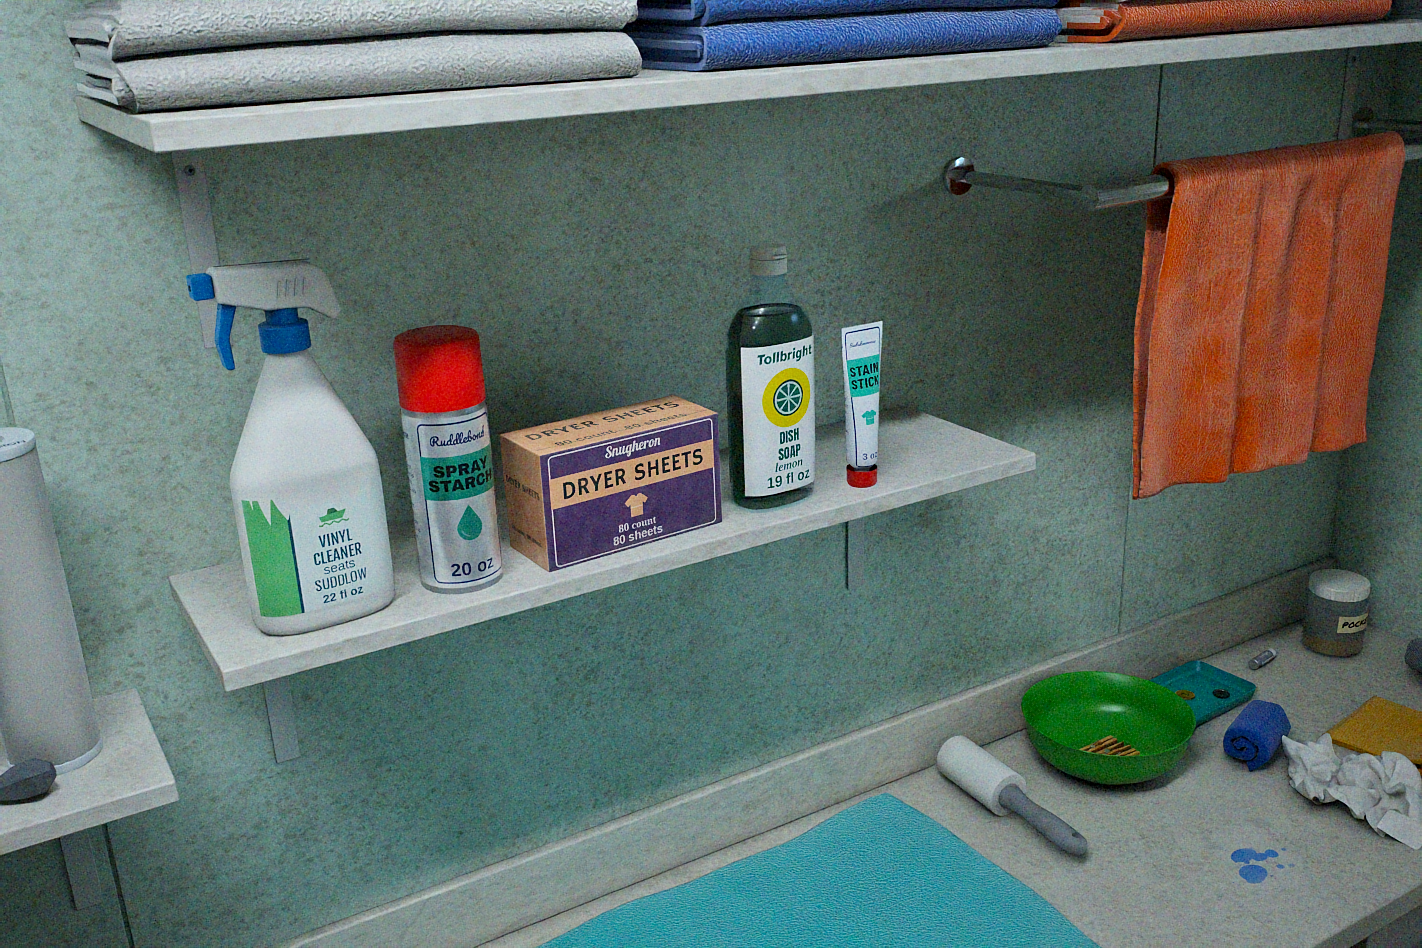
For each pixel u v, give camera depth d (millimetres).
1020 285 1509
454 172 1135
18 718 973
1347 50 1684
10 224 975
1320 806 1526
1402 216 1774
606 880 1417
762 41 949
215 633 1000
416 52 835
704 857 1480
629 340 1268
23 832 933
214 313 1063
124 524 1076
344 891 1275
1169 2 1129
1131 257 1589
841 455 1323
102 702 1094
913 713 1596
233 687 951
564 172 1187
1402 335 1809
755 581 1430
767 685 1480
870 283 1398
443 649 1258
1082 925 1351
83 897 1141
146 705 1126
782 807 1521
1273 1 1195
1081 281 1557
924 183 1398
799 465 1187
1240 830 1490
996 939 1331
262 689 1176
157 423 1067
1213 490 1794
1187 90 1559
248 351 1089
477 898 1337
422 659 1249
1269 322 1400
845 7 981
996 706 1663
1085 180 1515
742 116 1264
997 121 1425
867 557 1504
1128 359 1636
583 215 1208
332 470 965
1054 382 1580
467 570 1045
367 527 996
